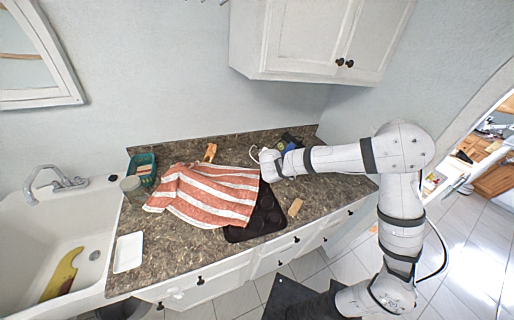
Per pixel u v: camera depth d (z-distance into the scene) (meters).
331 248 1.303
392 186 0.314
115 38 0.494
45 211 0.634
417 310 1.045
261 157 0.457
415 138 0.222
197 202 0.655
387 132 0.251
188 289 0.613
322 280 1.204
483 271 1.302
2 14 0.360
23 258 0.581
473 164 1.288
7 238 0.549
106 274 0.452
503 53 0.401
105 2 0.427
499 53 0.406
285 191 0.766
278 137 1.127
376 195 0.894
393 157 0.246
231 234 0.561
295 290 1.127
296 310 0.849
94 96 0.570
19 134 0.521
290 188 0.785
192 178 0.653
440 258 1.388
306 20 0.439
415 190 0.292
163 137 0.802
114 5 0.441
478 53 0.440
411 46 0.608
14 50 0.399
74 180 0.719
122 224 0.541
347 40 0.535
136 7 0.468
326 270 1.268
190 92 0.723
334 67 0.579
